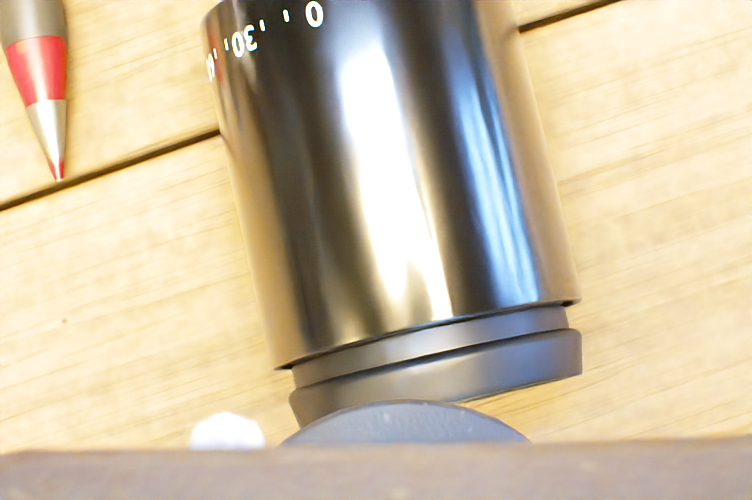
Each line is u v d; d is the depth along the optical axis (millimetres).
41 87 223
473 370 185
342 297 186
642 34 226
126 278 227
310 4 189
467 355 184
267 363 225
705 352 221
